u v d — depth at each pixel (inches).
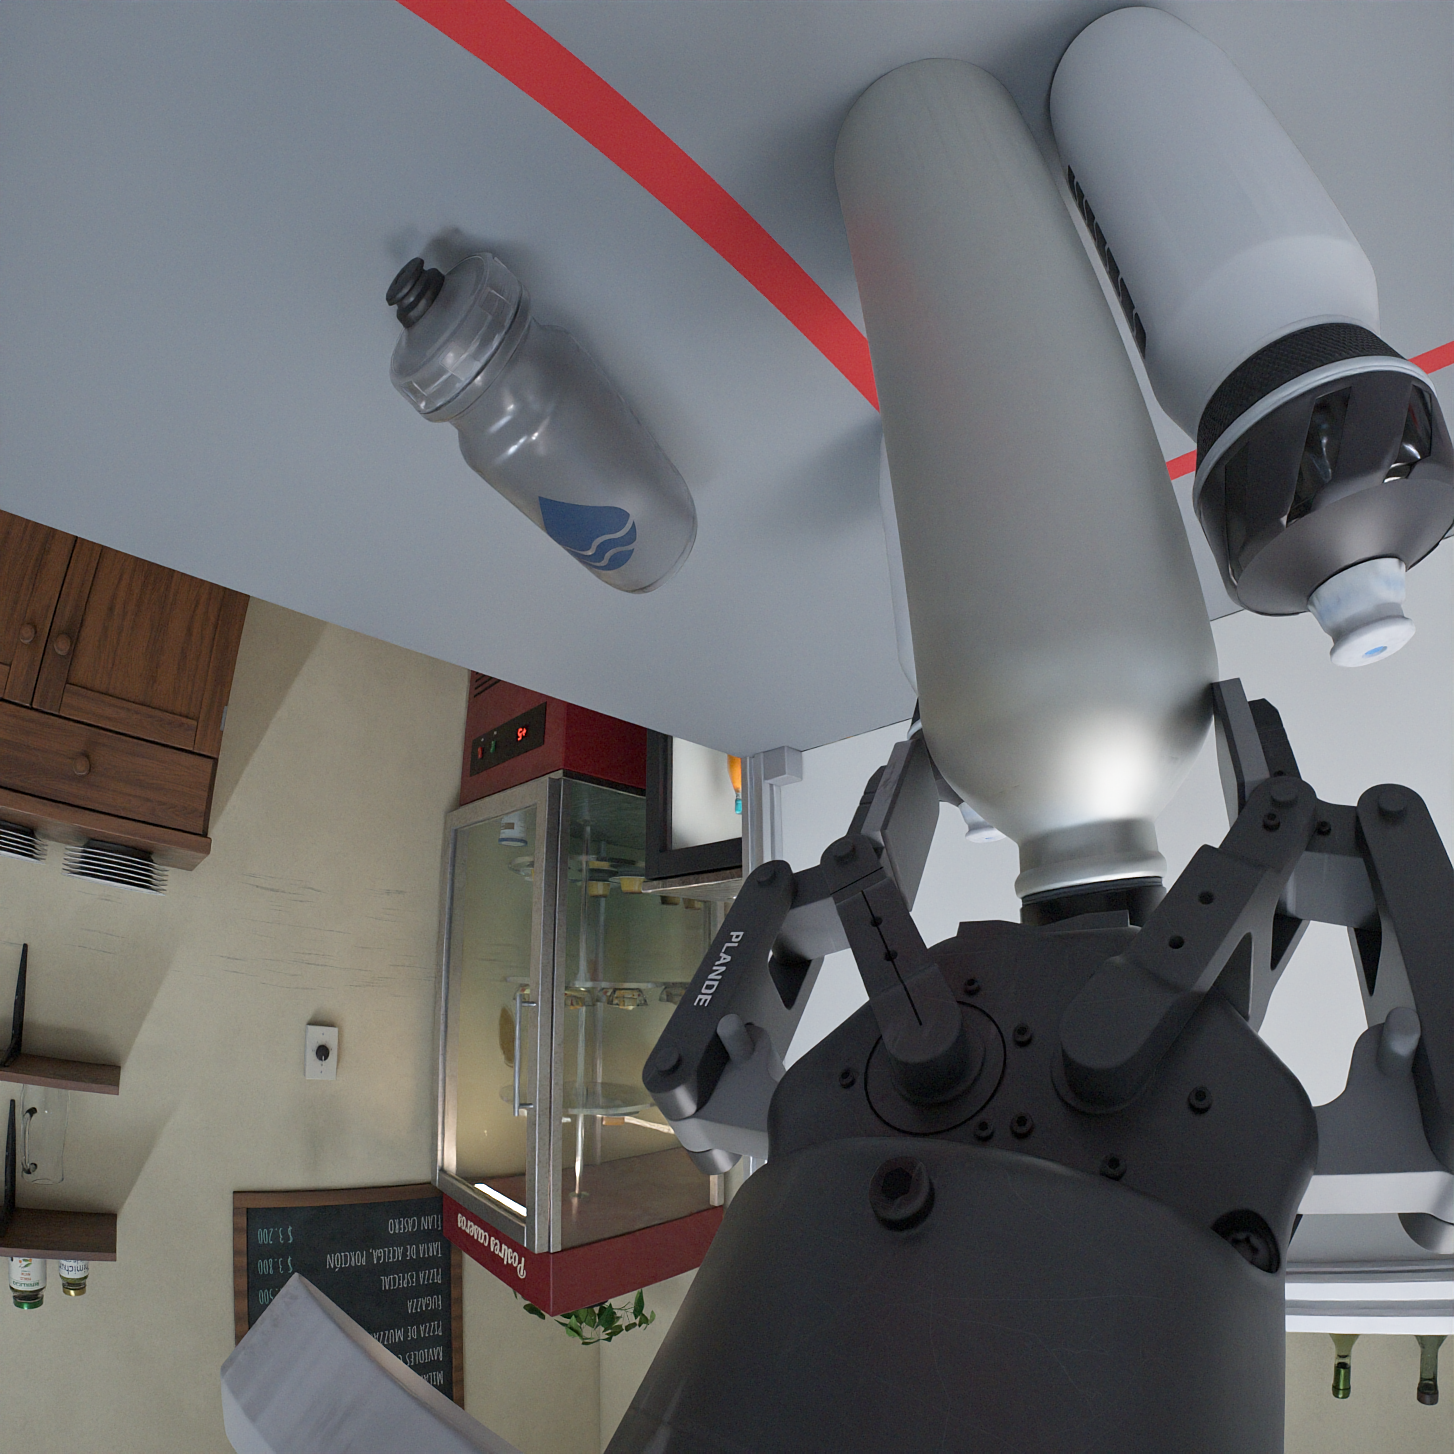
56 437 13.21
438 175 9.24
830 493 16.84
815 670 26.73
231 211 9.16
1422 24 4.70
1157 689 4.78
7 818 38.88
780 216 10.08
